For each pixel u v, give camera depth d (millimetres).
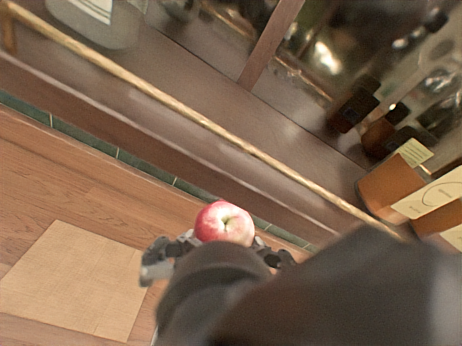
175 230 581
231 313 60
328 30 301
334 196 209
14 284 362
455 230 304
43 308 362
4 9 137
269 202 215
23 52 161
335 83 344
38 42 176
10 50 154
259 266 124
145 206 579
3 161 469
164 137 185
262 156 187
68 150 491
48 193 476
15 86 166
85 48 148
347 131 395
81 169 528
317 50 318
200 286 108
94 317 388
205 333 57
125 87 199
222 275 108
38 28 141
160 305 108
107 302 410
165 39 319
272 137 302
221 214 260
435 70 316
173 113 213
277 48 323
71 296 389
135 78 157
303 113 384
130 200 567
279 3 288
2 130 477
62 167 528
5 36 148
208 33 321
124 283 444
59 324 360
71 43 145
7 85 166
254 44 323
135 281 456
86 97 167
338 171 355
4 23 143
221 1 295
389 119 371
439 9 272
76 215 478
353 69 328
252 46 325
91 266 432
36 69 158
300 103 373
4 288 353
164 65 266
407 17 281
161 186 535
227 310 63
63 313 371
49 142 483
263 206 221
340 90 350
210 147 210
